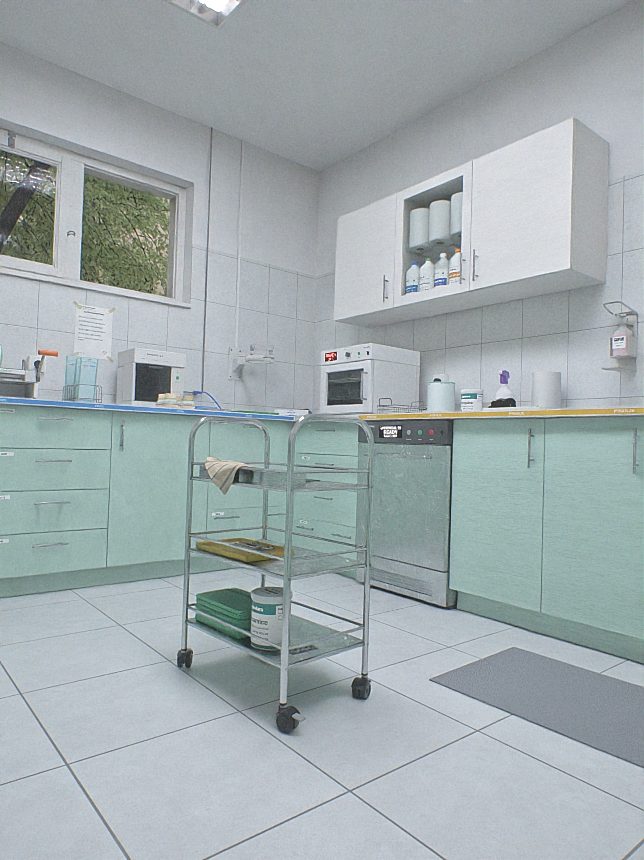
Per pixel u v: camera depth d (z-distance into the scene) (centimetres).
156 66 323.1
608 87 273.4
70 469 274.7
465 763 136.5
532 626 237.7
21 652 197.4
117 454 288.8
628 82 266.3
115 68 325.9
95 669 184.9
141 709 158.7
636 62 263.9
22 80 313.5
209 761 134.0
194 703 163.3
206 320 382.1
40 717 152.4
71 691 168.5
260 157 409.3
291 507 151.3
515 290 286.3
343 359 337.1
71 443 274.9
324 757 137.3
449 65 314.5
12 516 259.2
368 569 171.8
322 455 337.3
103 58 317.6
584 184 256.8
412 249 331.7
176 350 368.8
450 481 265.2
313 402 436.7
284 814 115.8
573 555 219.5
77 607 251.2
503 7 272.1
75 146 334.6
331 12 278.6
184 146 372.9
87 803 117.3
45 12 284.4
